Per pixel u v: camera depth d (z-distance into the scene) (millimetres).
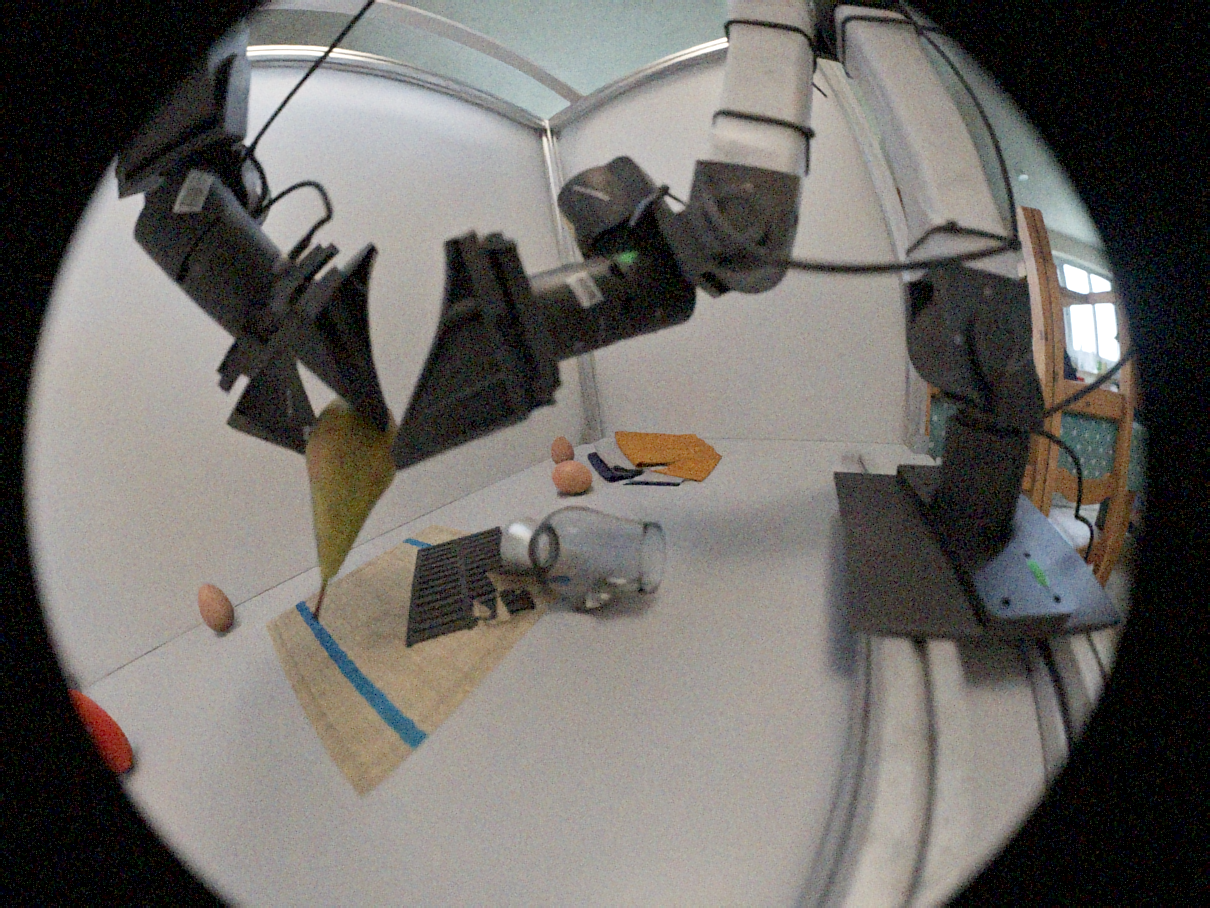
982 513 86
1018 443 64
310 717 113
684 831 67
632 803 83
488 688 151
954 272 66
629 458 477
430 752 109
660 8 341
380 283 352
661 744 108
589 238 175
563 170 570
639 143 452
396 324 383
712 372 562
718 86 305
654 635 176
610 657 165
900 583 102
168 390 146
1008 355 56
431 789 89
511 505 428
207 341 180
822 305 400
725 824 65
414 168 340
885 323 342
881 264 64
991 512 81
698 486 386
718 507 322
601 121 466
